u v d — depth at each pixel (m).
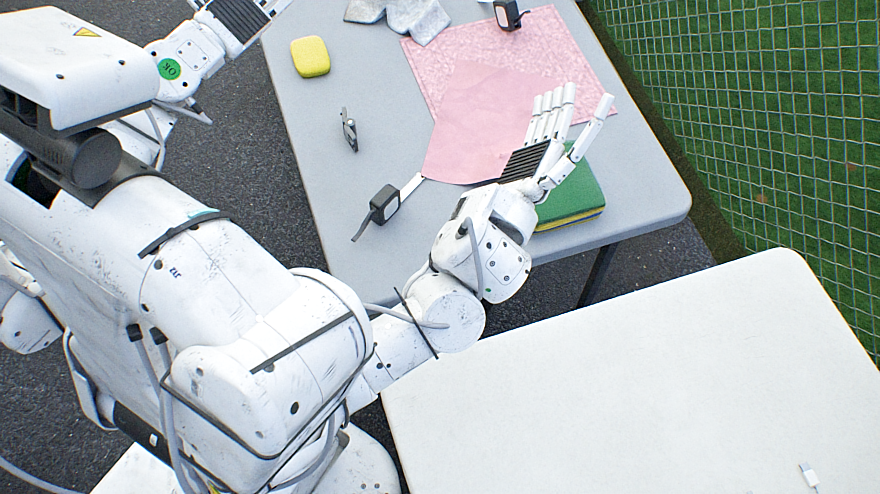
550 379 1.144
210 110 2.356
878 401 1.134
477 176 1.315
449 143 1.367
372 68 1.465
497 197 0.864
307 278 0.608
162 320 0.557
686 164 2.282
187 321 0.546
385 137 1.378
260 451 0.540
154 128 0.968
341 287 0.604
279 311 0.572
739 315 1.204
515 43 1.500
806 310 1.211
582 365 1.156
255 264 0.581
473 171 1.329
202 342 0.547
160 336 0.596
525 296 2.039
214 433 0.564
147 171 0.601
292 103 1.416
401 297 0.868
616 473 1.073
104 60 0.522
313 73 1.437
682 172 2.266
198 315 0.543
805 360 1.166
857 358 1.169
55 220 0.577
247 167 2.245
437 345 0.851
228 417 0.538
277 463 0.615
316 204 1.300
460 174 1.335
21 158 0.596
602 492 1.059
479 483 1.062
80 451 1.806
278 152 2.276
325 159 1.350
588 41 1.512
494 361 1.157
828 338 1.186
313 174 1.333
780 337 1.186
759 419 1.117
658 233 2.150
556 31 1.519
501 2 1.468
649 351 1.170
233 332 0.547
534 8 1.553
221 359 0.525
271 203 2.181
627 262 2.099
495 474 1.069
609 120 1.408
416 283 0.899
